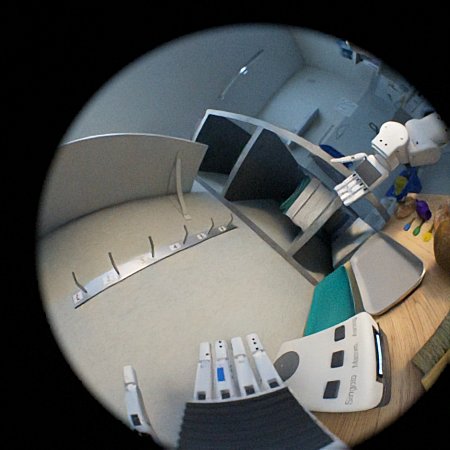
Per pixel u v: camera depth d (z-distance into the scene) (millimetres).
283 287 424
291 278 484
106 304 103
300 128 1239
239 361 91
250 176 627
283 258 556
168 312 188
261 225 667
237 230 516
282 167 823
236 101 1062
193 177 469
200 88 581
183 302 222
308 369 94
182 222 374
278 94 1179
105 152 93
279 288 410
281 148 603
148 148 212
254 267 419
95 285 98
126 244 206
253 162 543
